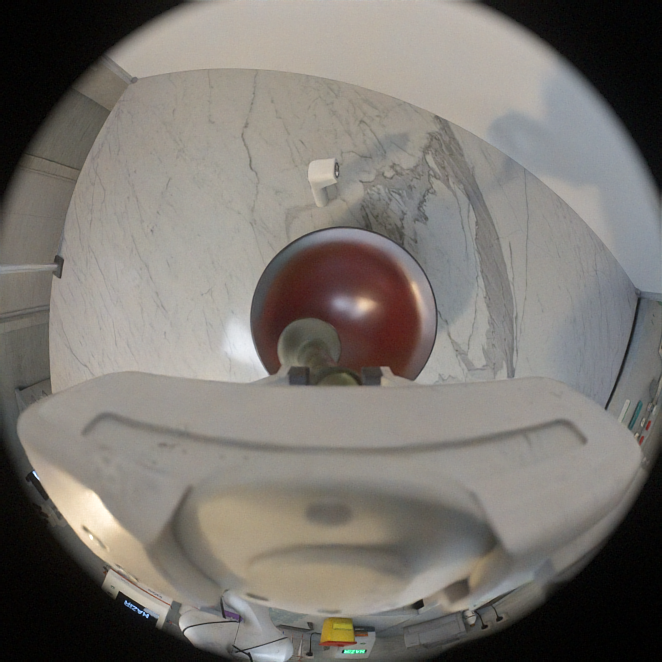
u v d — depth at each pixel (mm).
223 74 387
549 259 438
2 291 592
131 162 423
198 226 448
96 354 498
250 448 56
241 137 419
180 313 475
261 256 456
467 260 447
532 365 475
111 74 432
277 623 726
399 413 70
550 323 460
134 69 316
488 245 441
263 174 432
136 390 74
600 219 357
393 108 403
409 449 56
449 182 425
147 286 468
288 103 405
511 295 454
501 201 425
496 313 460
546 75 147
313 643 680
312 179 305
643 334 437
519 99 236
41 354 1035
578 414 53
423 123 406
